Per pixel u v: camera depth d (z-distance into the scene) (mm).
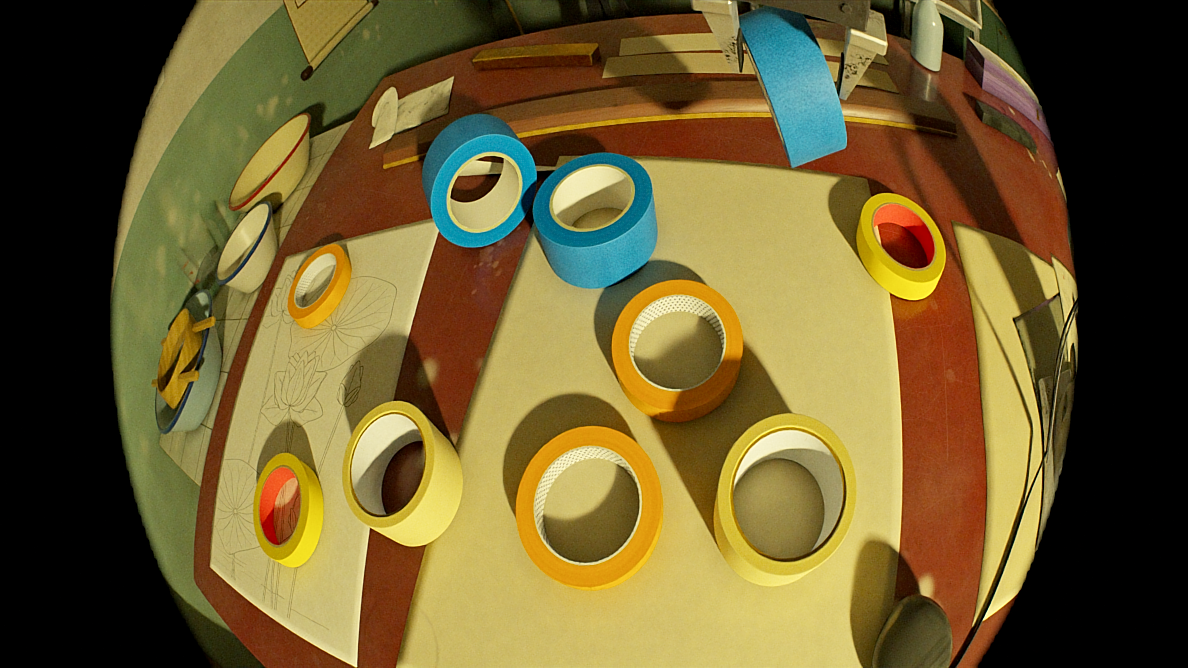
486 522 342
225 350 615
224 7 604
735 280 411
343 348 470
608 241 395
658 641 273
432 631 299
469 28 2128
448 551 334
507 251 487
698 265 428
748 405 349
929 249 368
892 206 391
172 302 650
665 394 348
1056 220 334
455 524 345
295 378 465
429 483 313
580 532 326
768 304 391
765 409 344
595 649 277
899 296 361
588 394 383
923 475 278
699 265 428
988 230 371
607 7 1504
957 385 304
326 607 315
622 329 386
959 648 179
